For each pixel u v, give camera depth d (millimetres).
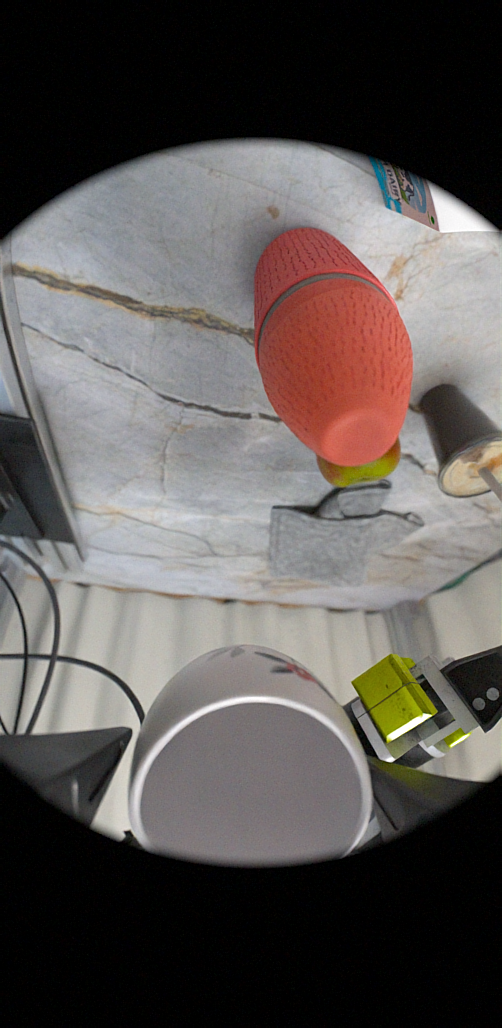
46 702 490
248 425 308
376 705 126
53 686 510
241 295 215
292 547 464
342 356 94
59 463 347
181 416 299
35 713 211
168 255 193
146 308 221
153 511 421
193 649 601
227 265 199
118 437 319
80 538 463
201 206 171
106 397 281
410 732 143
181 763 120
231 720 133
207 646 615
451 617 618
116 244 186
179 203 169
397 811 68
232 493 391
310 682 92
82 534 467
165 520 437
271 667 93
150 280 205
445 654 596
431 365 255
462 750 504
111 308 219
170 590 635
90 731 84
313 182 160
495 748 449
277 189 164
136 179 155
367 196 164
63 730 461
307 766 120
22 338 228
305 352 101
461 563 549
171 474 363
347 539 417
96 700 517
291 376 105
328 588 627
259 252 193
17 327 218
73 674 516
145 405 289
